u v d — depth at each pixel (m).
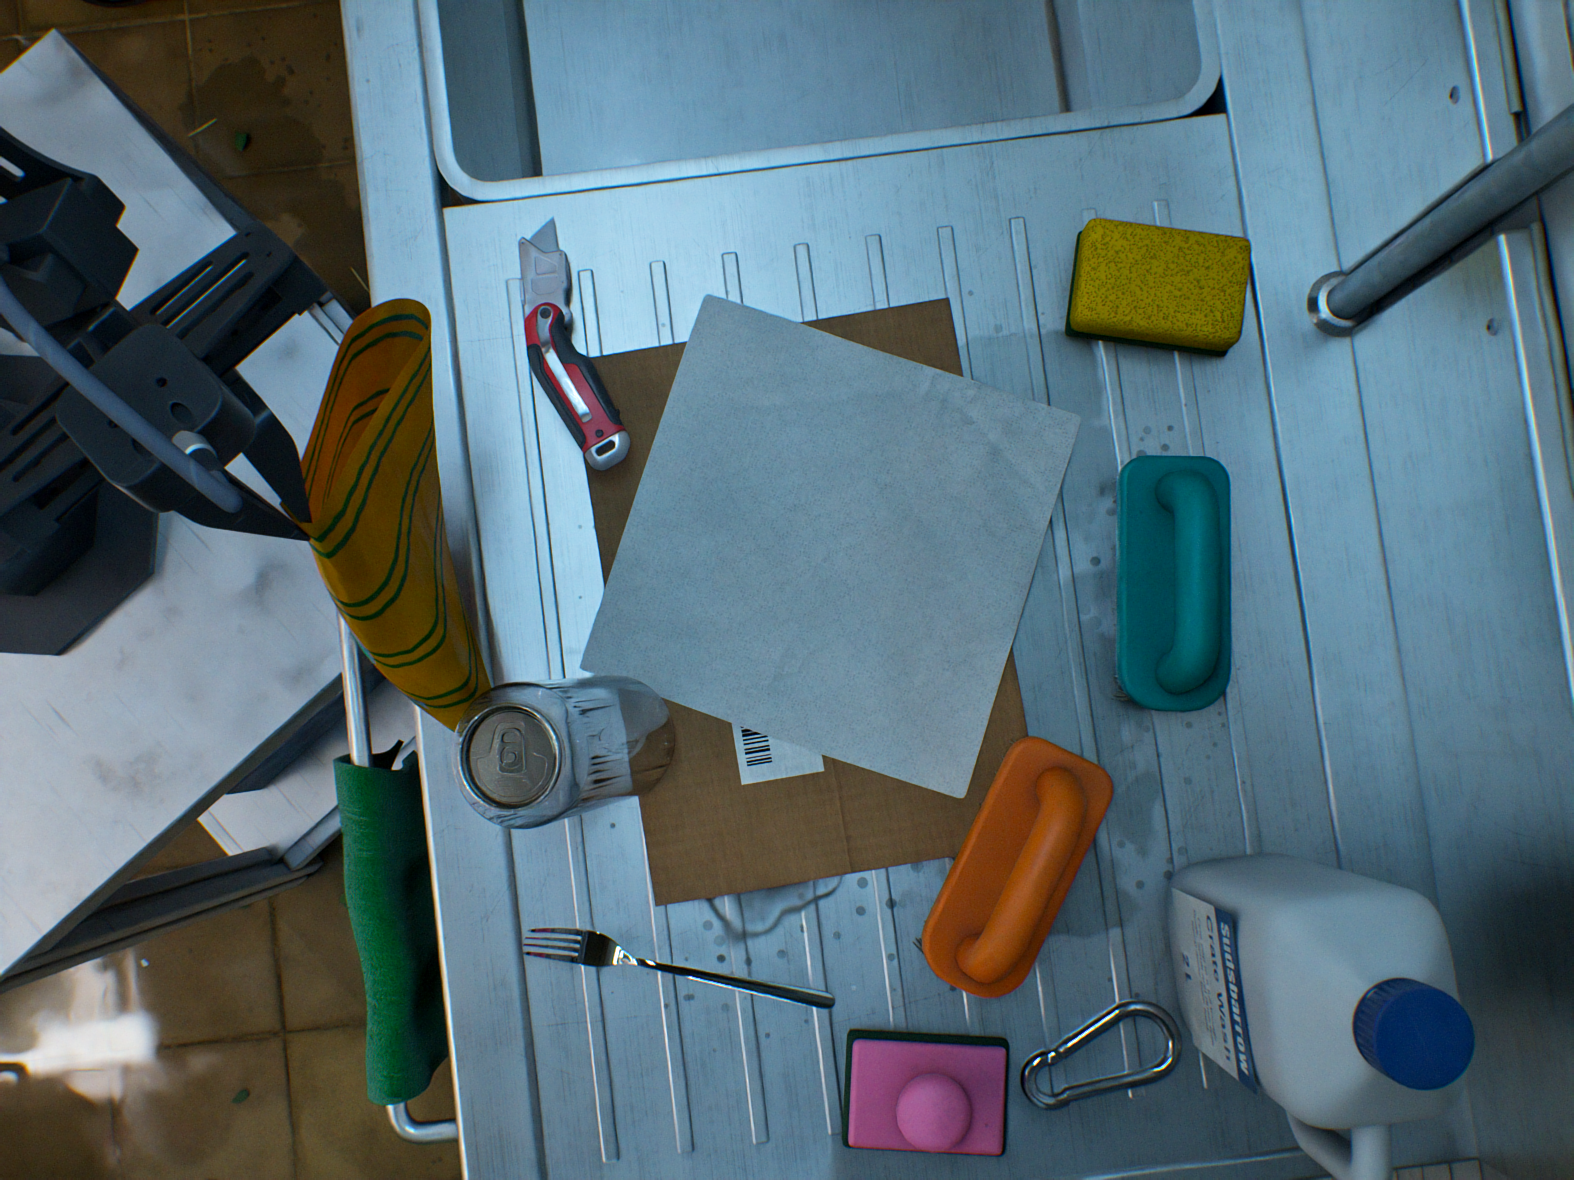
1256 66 0.973
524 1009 0.931
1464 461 0.825
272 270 0.584
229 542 1.066
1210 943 0.829
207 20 1.863
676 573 0.945
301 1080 1.762
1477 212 0.757
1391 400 0.909
